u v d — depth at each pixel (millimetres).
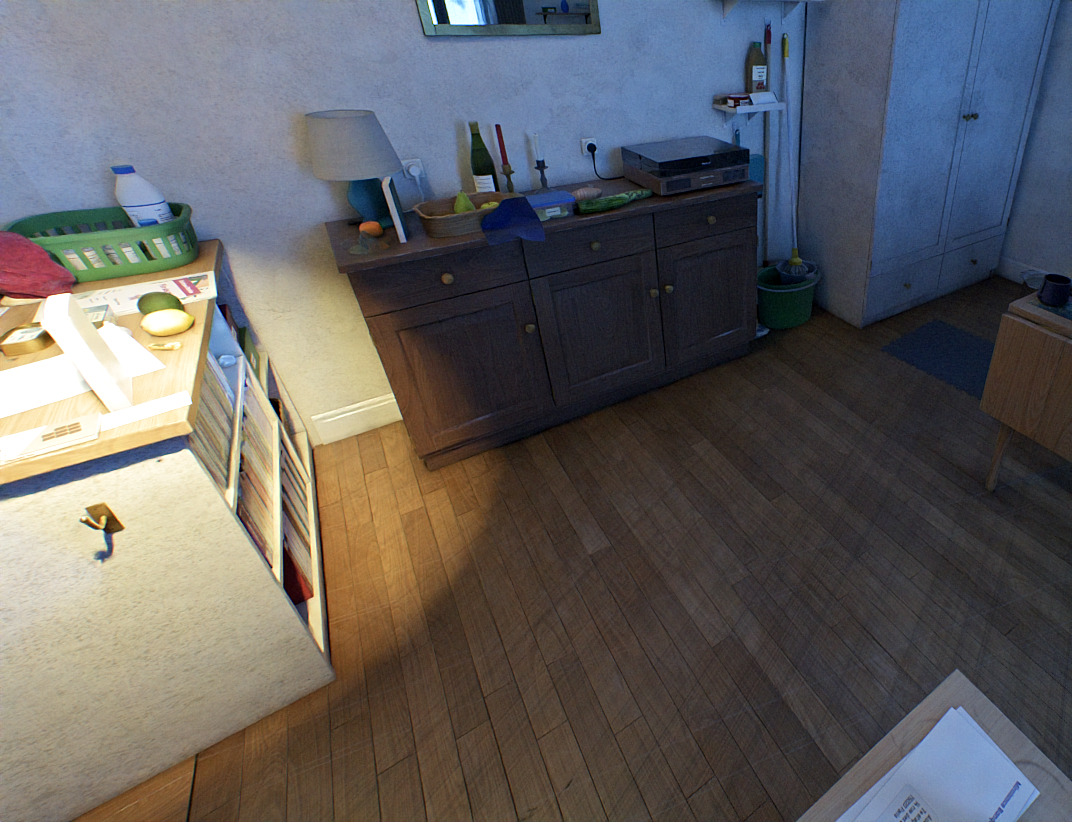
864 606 1688
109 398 1073
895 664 1540
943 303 3411
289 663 1406
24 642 1100
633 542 1879
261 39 1729
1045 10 2923
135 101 1645
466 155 2162
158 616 1202
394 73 1937
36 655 1118
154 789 1317
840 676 1511
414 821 1250
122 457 1060
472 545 1860
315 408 2215
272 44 1746
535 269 2025
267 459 1624
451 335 1946
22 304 1440
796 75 2892
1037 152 3347
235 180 1820
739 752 1357
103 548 1103
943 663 1545
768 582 1754
